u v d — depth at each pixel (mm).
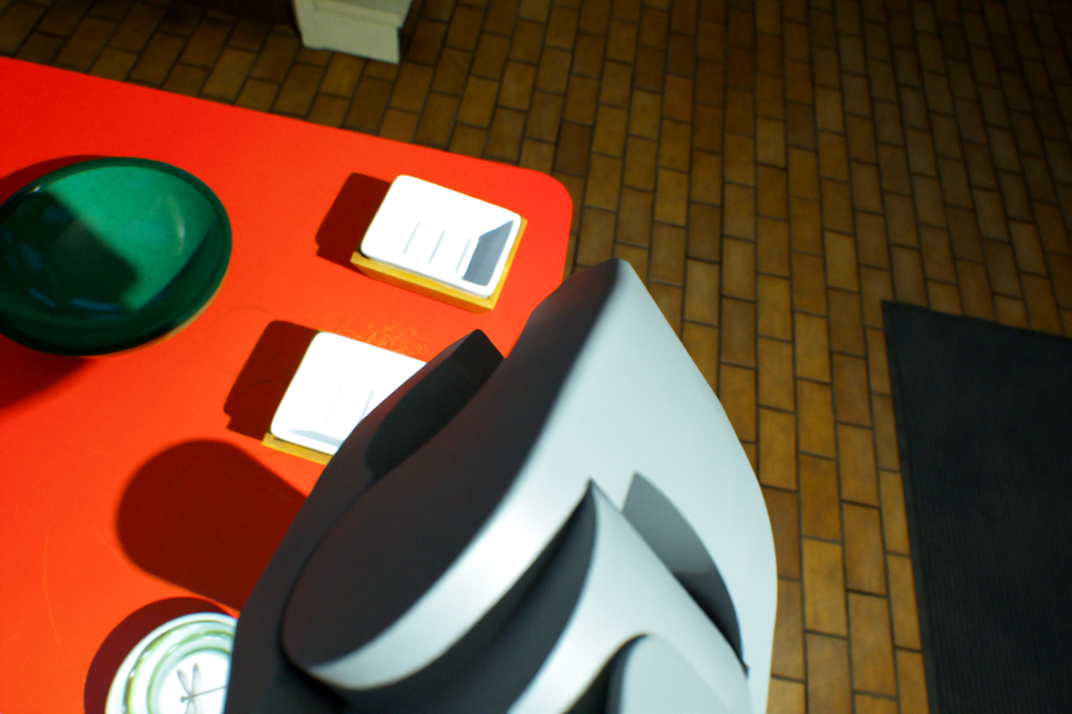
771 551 143
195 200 494
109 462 442
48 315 456
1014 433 1569
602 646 82
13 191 522
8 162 533
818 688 1263
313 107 1723
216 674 390
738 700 105
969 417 1571
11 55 1665
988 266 1797
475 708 78
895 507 1449
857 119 1987
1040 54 2256
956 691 1291
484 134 1762
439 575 81
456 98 1805
